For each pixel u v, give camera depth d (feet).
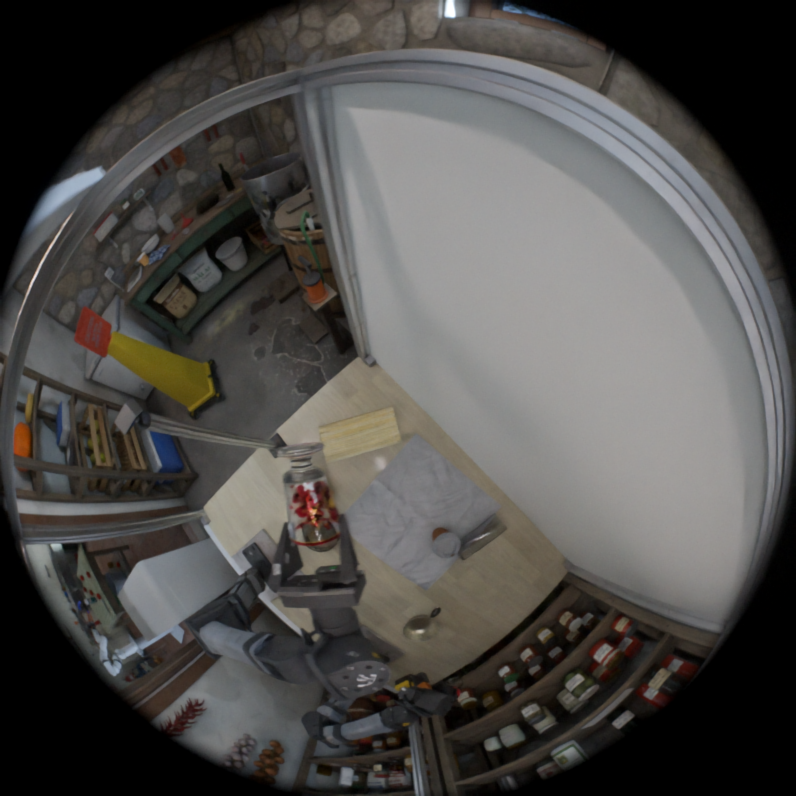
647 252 0.217
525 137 0.225
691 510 0.316
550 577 1.970
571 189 0.258
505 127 0.230
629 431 0.522
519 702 0.789
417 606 1.914
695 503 0.296
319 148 0.512
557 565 2.010
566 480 1.056
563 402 0.744
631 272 0.279
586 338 0.500
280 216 2.879
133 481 2.826
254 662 0.444
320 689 2.334
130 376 3.998
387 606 1.908
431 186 0.506
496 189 0.389
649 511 0.549
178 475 3.902
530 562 2.040
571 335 0.540
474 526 2.162
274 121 2.400
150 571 1.682
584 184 0.227
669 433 0.369
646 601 0.687
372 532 2.128
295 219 2.839
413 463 2.316
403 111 0.309
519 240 0.463
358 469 2.288
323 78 0.196
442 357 1.300
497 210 0.438
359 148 0.508
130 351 2.400
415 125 0.339
